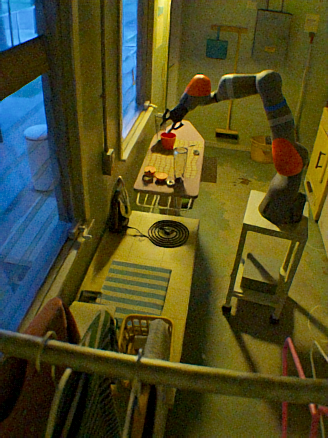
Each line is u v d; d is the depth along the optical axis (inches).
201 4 145.25
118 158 75.88
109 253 65.79
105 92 57.65
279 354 90.19
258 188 153.97
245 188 153.32
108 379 27.11
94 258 64.53
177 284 60.74
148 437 24.38
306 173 154.45
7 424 18.65
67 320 28.26
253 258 100.12
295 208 82.00
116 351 29.51
